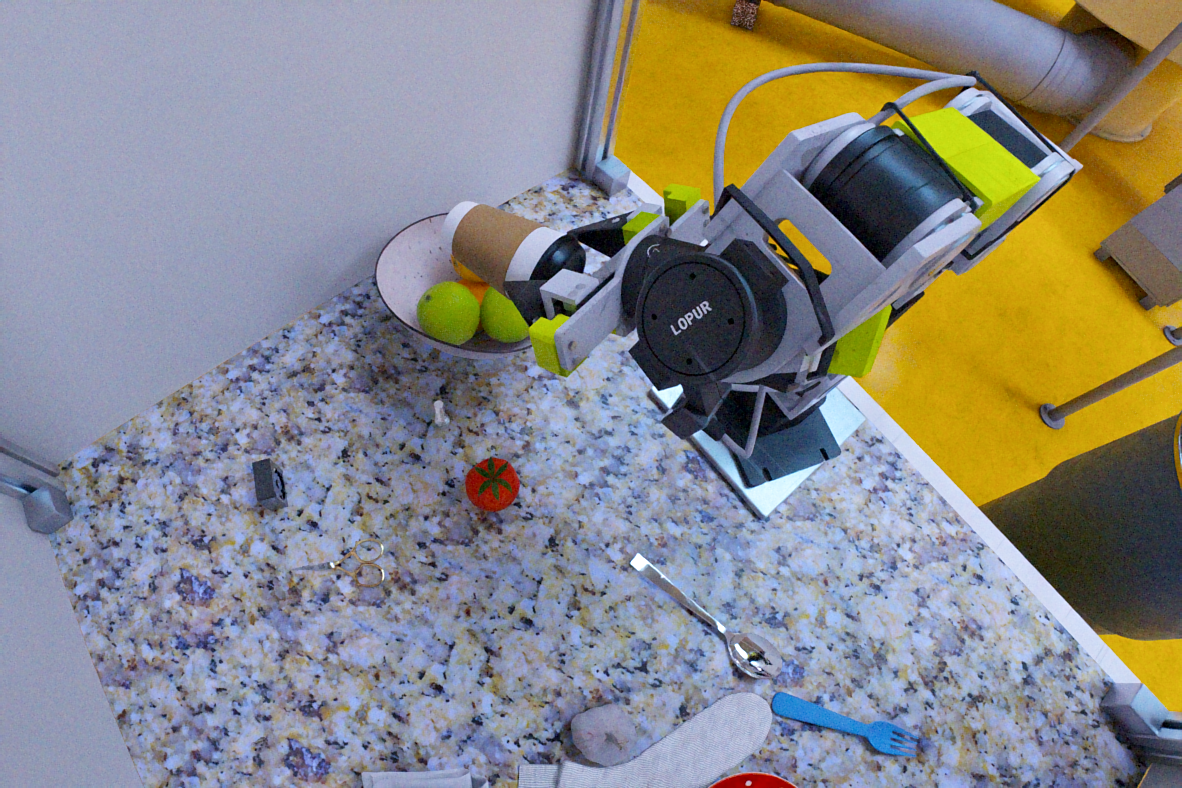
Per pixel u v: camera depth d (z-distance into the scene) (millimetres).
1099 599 864
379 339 724
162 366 644
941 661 541
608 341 722
